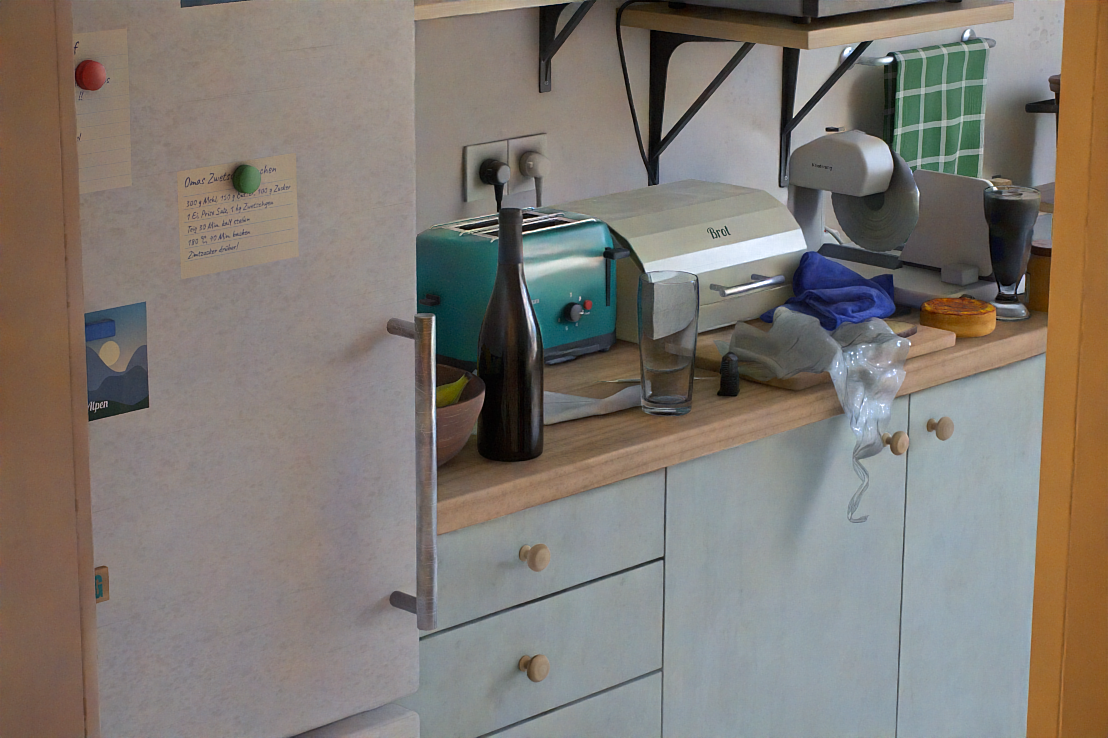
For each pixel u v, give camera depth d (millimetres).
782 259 3920
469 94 3816
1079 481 1211
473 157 3832
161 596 2651
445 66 3773
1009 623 4007
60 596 2032
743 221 3896
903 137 4437
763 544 3547
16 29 1913
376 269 2778
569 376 3609
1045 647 1417
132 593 2625
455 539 3129
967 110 4556
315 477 2770
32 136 1939
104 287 2533
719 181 4240
